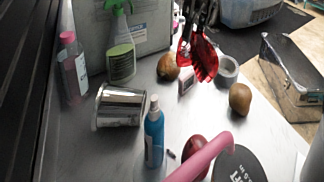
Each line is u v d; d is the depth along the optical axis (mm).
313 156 377
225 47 2459
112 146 440
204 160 143
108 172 396
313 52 2675
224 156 432
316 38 3063
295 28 3266
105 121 434
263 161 459
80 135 450
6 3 303
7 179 237
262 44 2192
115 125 447
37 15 450
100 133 461
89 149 428
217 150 153
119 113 442
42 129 356
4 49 267
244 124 538
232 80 638
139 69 663
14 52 298
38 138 354
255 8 2491
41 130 354
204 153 146
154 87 605
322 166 352
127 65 587
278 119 568
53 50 541
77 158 410
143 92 488
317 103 1579
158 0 674
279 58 1813
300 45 2793
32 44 388
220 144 156
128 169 406
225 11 2495
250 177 403
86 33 543
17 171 259
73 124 470
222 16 2559
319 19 3805
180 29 936
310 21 3646
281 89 1742
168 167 420
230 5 2395
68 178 378
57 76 505
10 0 313
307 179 389
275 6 2894
